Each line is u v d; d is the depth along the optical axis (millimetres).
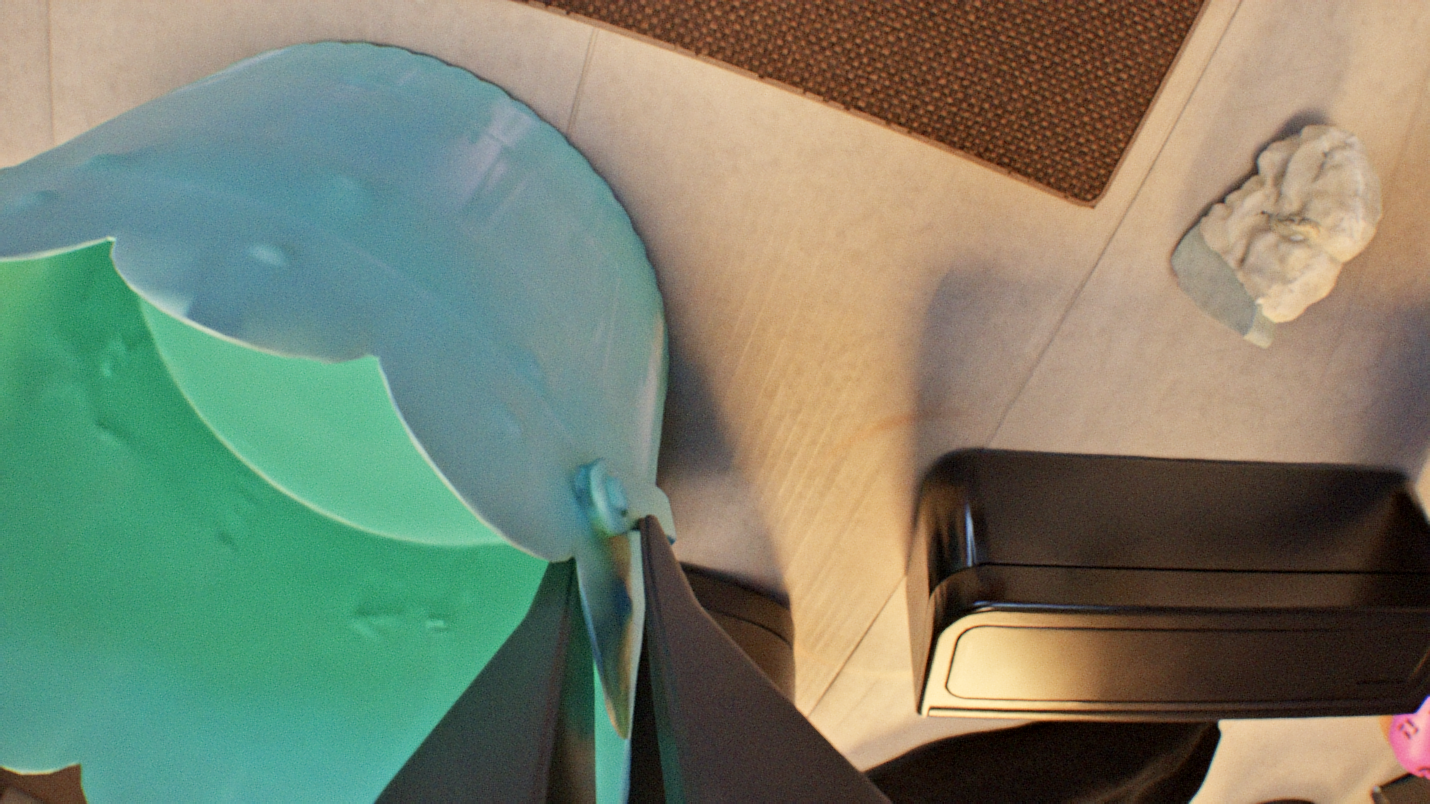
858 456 260
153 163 129
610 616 141
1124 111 193
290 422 273
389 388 114
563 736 113
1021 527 232
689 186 219
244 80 172
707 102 206
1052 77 191
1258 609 210
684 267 232
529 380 142
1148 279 218
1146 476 242
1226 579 216
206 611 253
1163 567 220
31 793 2335
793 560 286
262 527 281
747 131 209
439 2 198
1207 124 193
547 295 163
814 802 95
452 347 130
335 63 186
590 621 130
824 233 222
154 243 110
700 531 283
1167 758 298
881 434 255
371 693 254
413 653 264
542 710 109
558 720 110
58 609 219
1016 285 224
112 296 240
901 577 287
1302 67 182
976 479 244
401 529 296
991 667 229
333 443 276
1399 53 176
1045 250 217
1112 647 220
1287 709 230
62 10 204
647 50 201
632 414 182
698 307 238
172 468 264
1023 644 223
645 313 213
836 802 94
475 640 263
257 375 263
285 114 156
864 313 234
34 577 216
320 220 129
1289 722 313
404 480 282
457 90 194
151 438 260
